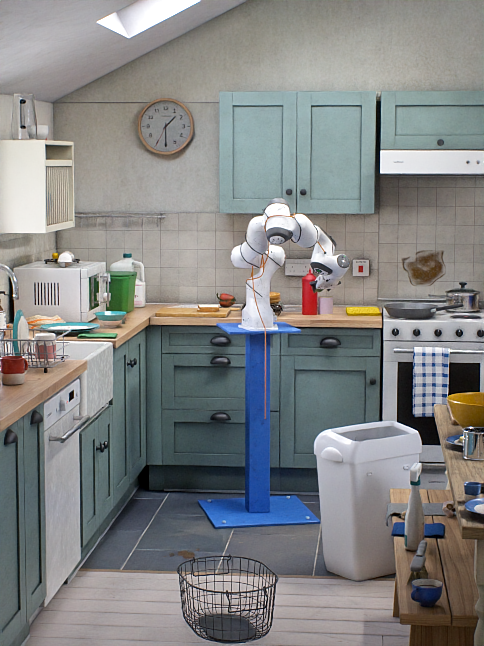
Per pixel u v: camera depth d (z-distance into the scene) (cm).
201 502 677.8
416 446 566.3
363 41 722.4
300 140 699.7
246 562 581.6
